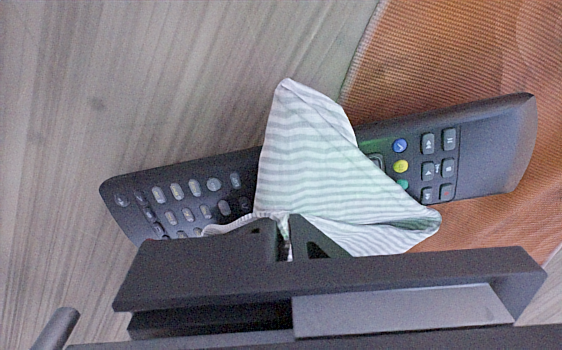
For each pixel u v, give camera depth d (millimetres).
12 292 200
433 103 144
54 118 141
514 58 135
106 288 202
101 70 131
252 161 129
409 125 120
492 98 120
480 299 56
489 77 139
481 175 129
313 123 106
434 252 63
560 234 191
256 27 125
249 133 149
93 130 145
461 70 136
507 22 127
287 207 124
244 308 65
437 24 126
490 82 140
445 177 130
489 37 130
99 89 135
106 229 176
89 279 197
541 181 160
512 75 138
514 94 118
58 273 193
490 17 126
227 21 123
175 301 57
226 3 120
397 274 59
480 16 125
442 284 58
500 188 133
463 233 184
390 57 132
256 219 120
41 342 55
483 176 129
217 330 64
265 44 128
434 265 60
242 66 133
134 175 140
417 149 123
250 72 134
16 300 204
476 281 58
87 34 124
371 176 118
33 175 156
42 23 121
